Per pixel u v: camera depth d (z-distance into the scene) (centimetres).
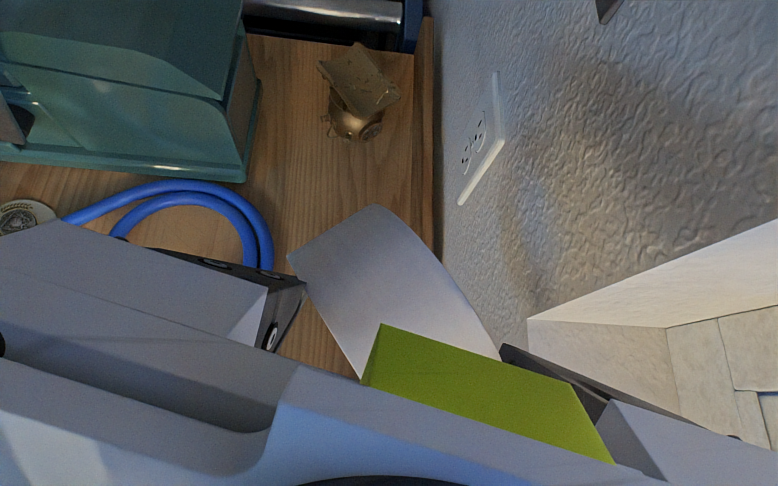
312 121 57.8
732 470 7.1
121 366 5.1
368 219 14.7
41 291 5.8
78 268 6.7
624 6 18.4
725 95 13.0
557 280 22.2
